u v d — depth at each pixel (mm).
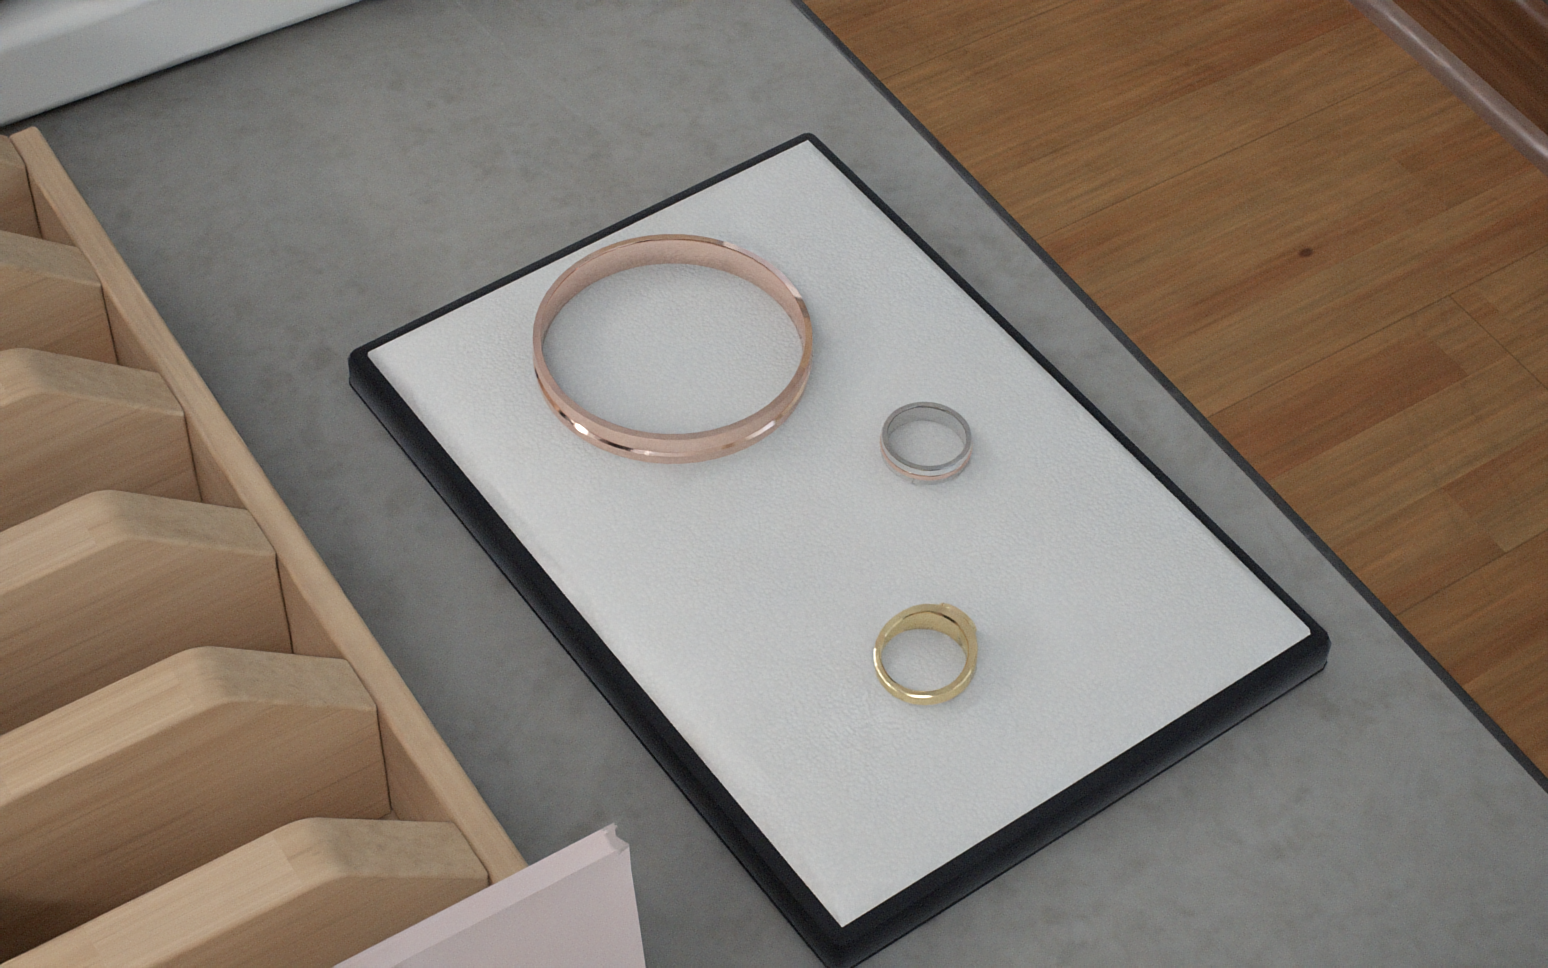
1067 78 2031
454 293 690
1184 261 1913
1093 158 1977
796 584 614
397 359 655
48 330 626
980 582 616
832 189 695
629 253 671
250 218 706
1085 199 1949
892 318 667
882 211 695
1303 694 618
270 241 701
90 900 542
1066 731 591
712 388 651
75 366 588
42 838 519
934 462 638
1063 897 583
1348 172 1976
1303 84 2035
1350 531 1762
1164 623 610
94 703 520
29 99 714
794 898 567
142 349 615
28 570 540
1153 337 1866
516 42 751
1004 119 2000
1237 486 657
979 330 666
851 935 561
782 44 754
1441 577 1740
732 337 662
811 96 740
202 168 717
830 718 592
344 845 507
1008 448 642
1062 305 693
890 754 586
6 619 542
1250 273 1907
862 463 637
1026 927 578
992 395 652
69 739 515
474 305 668
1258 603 615
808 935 568
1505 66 1994
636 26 757
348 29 753
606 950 430
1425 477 1793
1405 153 1991
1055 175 1964
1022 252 705
